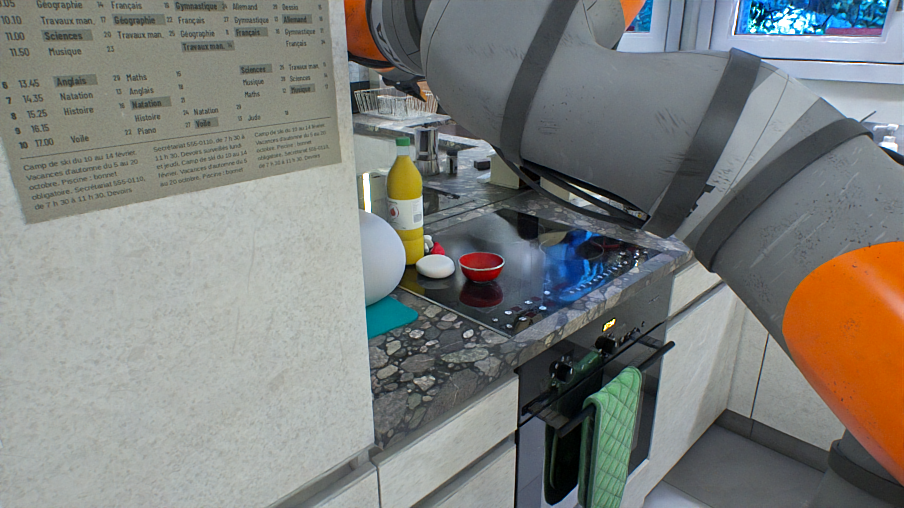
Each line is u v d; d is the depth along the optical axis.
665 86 0.402
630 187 0.440
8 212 0.470
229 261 0.614
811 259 0.362
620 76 0.411
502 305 1.186
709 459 2.076
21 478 0.526
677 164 0.404
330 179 0.677
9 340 0.492
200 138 0.560
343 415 0.787
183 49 0.530
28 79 0.456
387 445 0.844
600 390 1.254
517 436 1.166
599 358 1.298
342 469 0.877
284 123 0.618
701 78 0.399
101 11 0.479
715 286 1.840
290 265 0.668
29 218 0.479
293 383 0.714
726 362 2.002
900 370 0.326
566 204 0.547
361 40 0.766
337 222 0.699
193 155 0.559
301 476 0.762
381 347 1.043
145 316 0.567
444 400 0.912
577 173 0.461
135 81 0.509
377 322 1.119
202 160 0.567
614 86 0.410
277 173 0.626
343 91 0.659
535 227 1.620
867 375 0.340
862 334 0.341
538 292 1.241
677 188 0.404
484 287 1.264
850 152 0.370
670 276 1.466
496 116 0.445
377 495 0.879
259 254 0.637
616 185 0.448
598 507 1.339
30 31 0.450
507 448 1.123
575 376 1.239
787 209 0.372
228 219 0.601
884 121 2.092
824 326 0.358
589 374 1.302
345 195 0.698
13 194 0.469
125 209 0.530
